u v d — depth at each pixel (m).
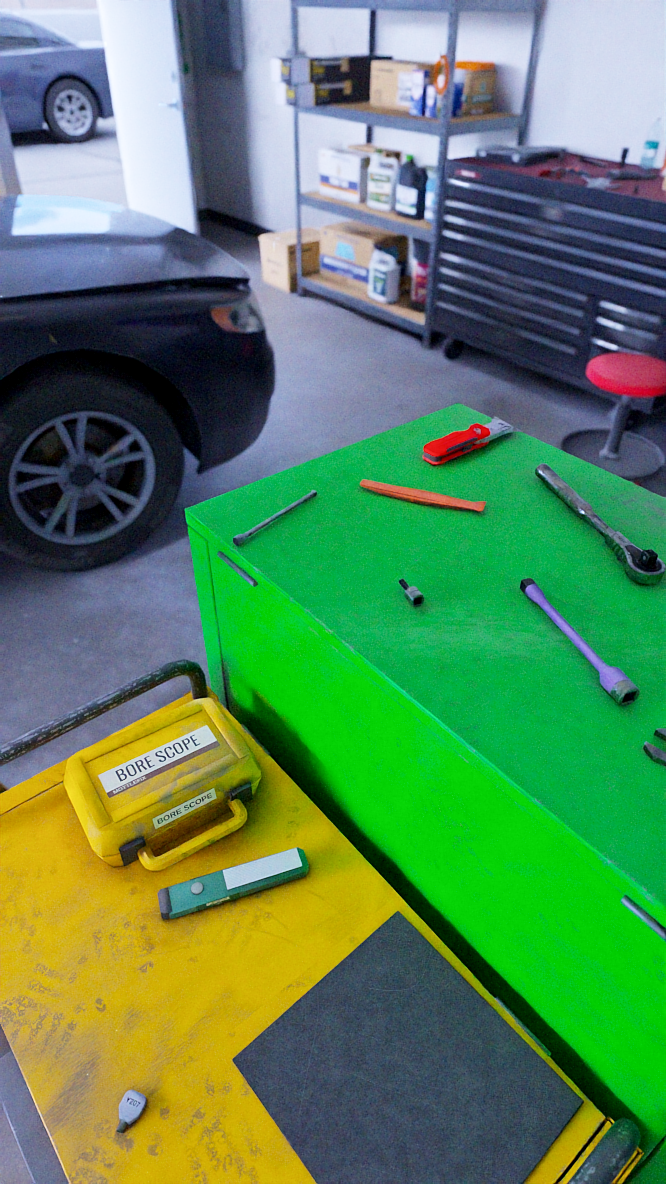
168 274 2.404
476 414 1.196
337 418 3.541
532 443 1.120
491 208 3.471
